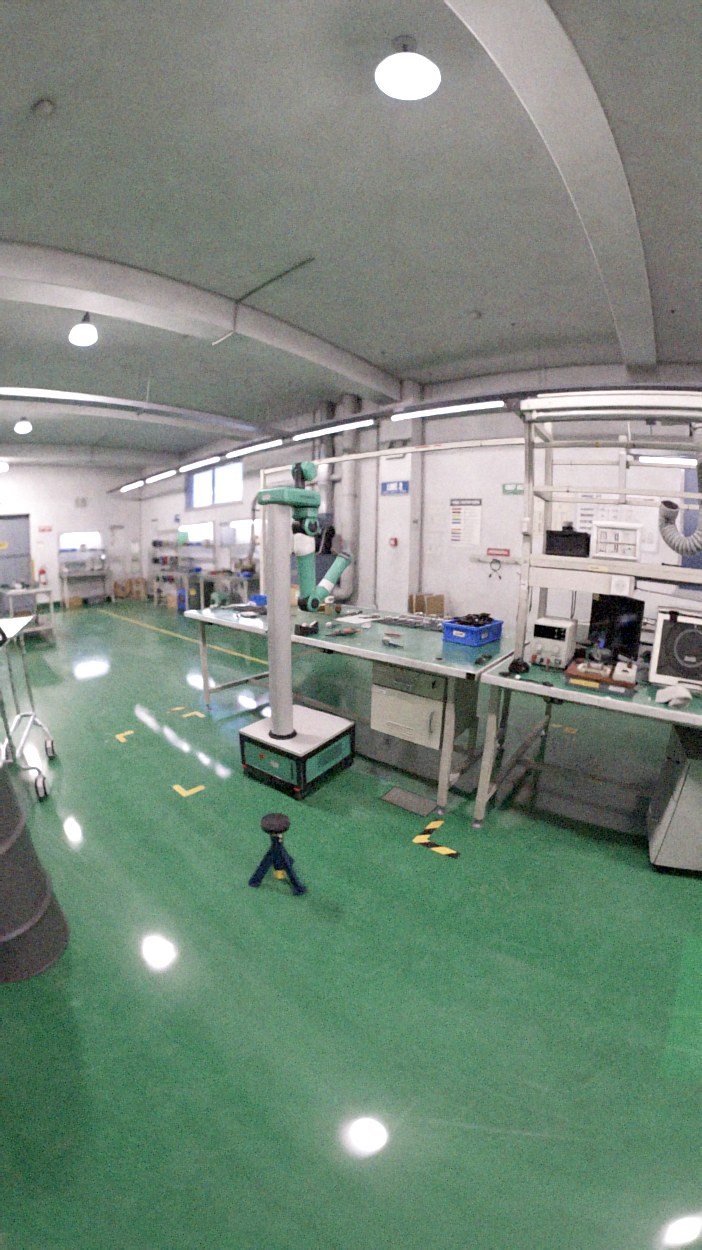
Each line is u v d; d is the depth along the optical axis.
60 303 1.963
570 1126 0.498
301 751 2.085
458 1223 0.277
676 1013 0.747
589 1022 0.825
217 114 0.914
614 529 1.628
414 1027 0.907
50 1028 0.690
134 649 5.130
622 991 0.905
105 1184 0.270
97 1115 0.472
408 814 2.043
